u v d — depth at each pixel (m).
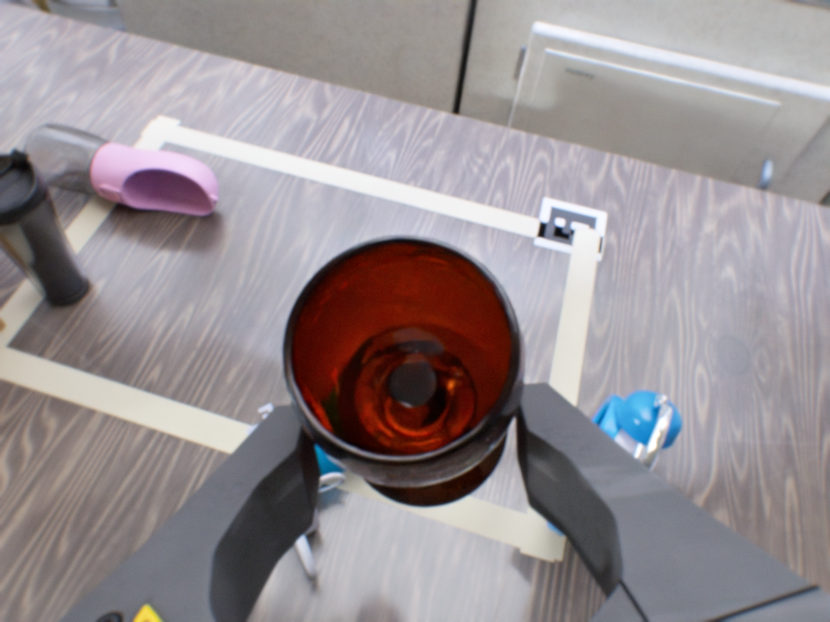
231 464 0.148
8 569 0.482
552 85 1.048
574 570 0.514
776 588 0.105
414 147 0.787
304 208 0.715
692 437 0.590
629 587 0.108
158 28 1.217
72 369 0.580
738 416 0.607
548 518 0.155
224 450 0.548
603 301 0.673
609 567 0.130
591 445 0.142
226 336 0.612
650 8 0.938
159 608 0.113
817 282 0.712
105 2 1.451
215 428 0.558
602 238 0.724
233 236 0.684
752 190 0.791
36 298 0.620
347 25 1.100
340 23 1.100
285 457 0.149
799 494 0.566
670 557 0.112
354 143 0.782
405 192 0.741
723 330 0.663
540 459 0.149
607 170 0.791
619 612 0.104
